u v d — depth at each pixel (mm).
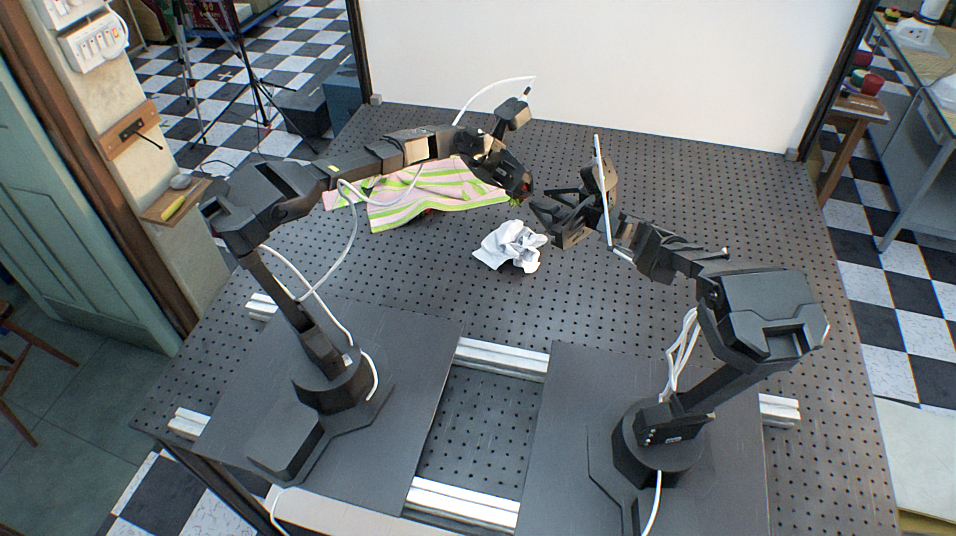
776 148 1453
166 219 1451
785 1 1175
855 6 1131
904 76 3720
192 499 1669
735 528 728
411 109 1658
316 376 841
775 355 459
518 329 1055
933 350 1985
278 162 647
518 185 821
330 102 2855
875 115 1944
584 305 1093
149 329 1920
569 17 1354
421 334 995
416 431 858
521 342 1033
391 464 819
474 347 983
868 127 2770
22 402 1914
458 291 1132
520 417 921
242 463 819
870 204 2645
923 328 2067
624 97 1475
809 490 802
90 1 1127
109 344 2121
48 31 1086
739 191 1349
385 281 1152
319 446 831
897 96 3035
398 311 1035
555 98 1536
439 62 1548
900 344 2017
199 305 1819
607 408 868
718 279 487
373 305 1047
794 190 1343
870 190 2728
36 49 1106
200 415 886
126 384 1984
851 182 2779
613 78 1444
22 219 1610
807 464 833
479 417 923
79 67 1158
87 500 1650
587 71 1449
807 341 448
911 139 2690
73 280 1846
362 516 1418
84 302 1943
